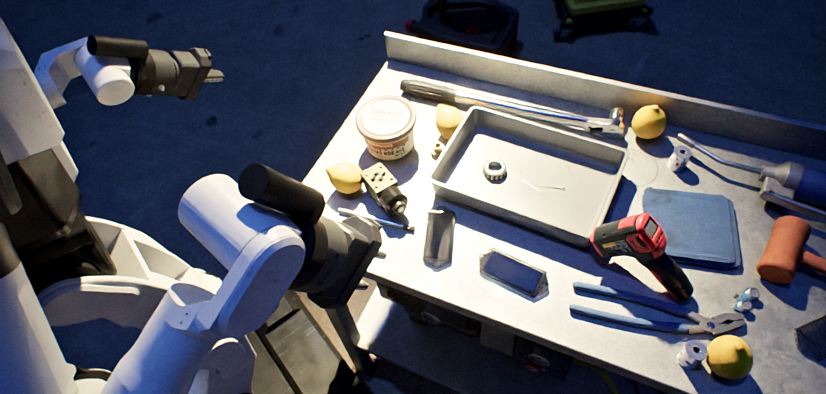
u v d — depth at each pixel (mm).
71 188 702
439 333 1488
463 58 1180
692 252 901
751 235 924
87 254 832
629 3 2332
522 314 887
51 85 955
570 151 1057
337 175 1026
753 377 794
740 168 970
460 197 1001
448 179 1057
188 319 497
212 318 485
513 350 1322
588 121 1067
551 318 878
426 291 930
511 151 1080
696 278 891
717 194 978
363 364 1596
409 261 967
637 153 1049
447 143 1115
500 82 1188
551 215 985
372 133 1049
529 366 1240
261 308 514
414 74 1245
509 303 901
